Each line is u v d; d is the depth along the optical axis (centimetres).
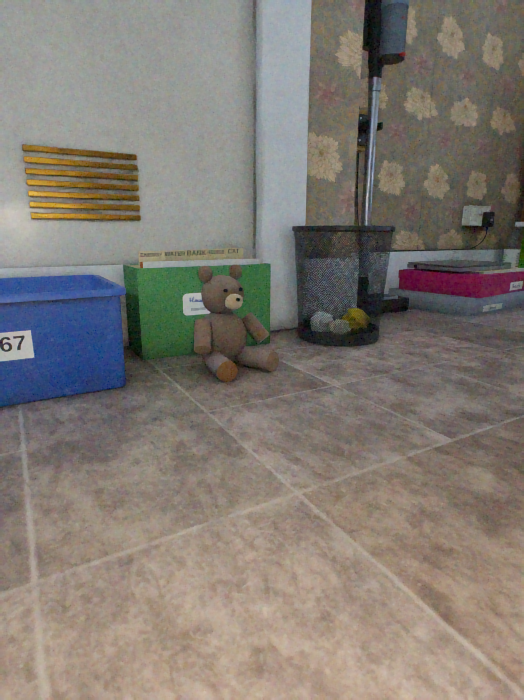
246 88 108.7
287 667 28.5
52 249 95.4
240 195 114.3
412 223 182.6
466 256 201.2
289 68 109.2
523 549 39.2
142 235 104.2
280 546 39.4
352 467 52.7
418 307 164.2
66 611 32.6
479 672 28.2
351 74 123.9
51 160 91.1
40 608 32.8
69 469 52.0
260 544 39.7
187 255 103.4
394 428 63.3
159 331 96.5
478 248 207.4
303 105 113.3
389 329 128.1
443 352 103.7
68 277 95.9
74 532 41.1
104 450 56.6
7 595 34.0
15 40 84.3
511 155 204.2
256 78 108.9
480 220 198.3
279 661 28.8
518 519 43.3
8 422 64.7
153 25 95.5
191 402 72.6
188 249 110.6
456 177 189.4
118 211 100.4
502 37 184.4
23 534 40.8
